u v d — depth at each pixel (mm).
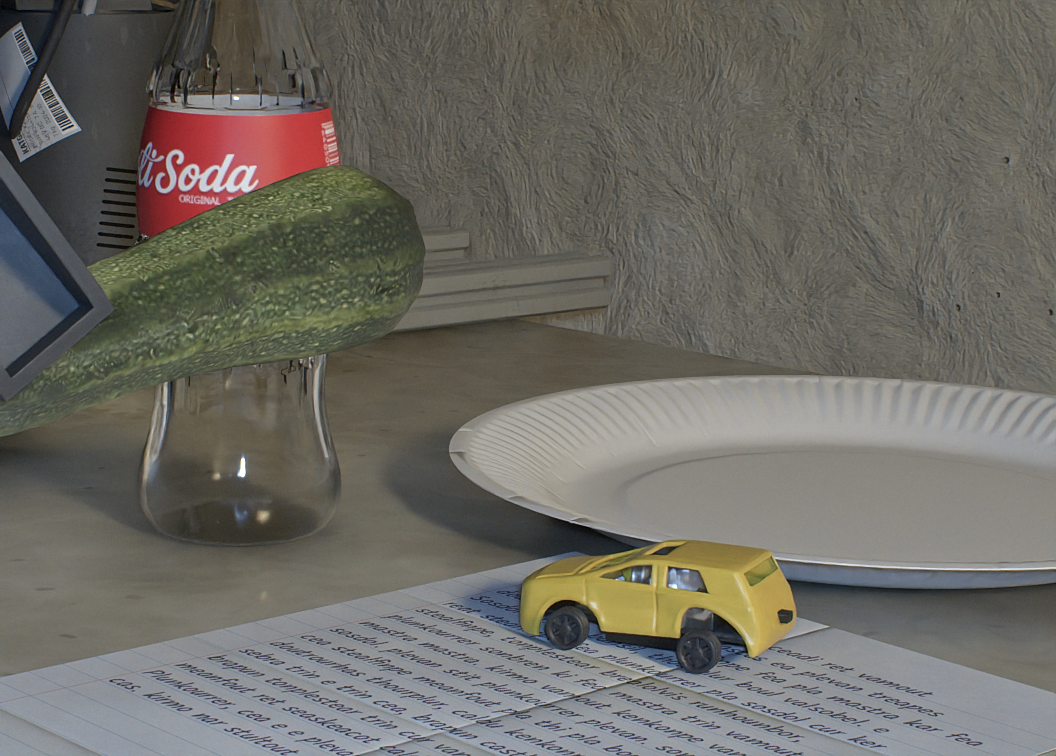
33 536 659
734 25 1070
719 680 555
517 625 591
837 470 751
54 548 649
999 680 560
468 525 682
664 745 513
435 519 688
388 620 593
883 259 1035
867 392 808
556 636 574
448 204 1193
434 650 571
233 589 616
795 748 513
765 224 1072
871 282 1040
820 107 1046
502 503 707
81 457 748
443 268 984
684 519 689
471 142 1179
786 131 1059
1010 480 744
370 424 804
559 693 543
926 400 802
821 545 666
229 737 511
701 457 767
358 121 1226
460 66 1177
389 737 513
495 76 1164
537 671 558
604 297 1022
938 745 517
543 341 957
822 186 1050
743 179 1077
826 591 629
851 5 1030
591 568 583
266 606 603
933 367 1025
